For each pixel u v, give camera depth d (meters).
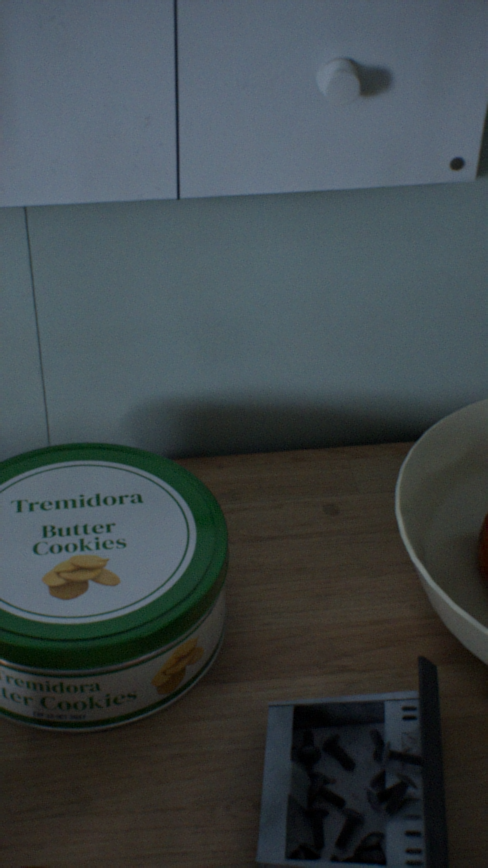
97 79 0.776
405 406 0.993
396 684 0.812
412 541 0.808
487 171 0.869
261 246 0.884
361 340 0.946
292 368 0.955
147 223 0.861
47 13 0.747
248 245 0.882
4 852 0.718
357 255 0.898
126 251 0.873
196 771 0.760
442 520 0.882
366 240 0.891
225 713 0.793
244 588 0.876
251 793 0.748
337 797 0.731
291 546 0.908
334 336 0.941
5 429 0.958
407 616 0.857
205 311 0.912
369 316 0.933
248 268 0.894
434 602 0.791
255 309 0.917
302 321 0.929
